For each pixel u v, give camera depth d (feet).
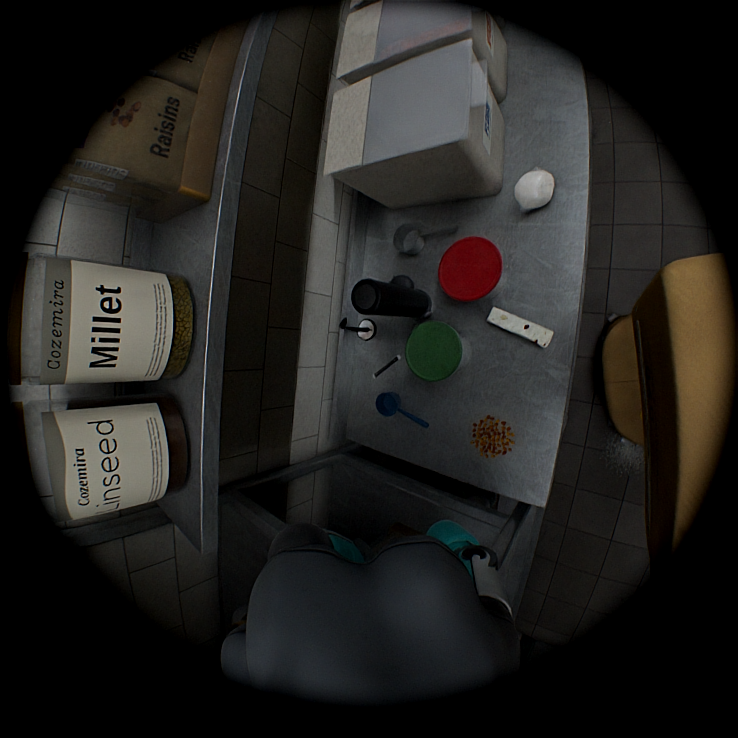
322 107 2.490
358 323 3.127
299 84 2.270
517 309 2.256
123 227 1.549
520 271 2.242
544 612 4.564
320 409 2.964
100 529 1.489
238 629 0.339
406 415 2.691
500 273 1.982
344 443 3.318
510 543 1.881
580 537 4.354
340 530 3.080
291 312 2.552
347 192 2.876
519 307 2.248
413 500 2.599
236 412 2.268
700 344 0.699
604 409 4.252
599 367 4.302
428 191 2.395
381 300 1.930
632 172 3.959
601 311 4.287
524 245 2.223
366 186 2.397
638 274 3.994
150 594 1.824
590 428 4.355
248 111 1.201
